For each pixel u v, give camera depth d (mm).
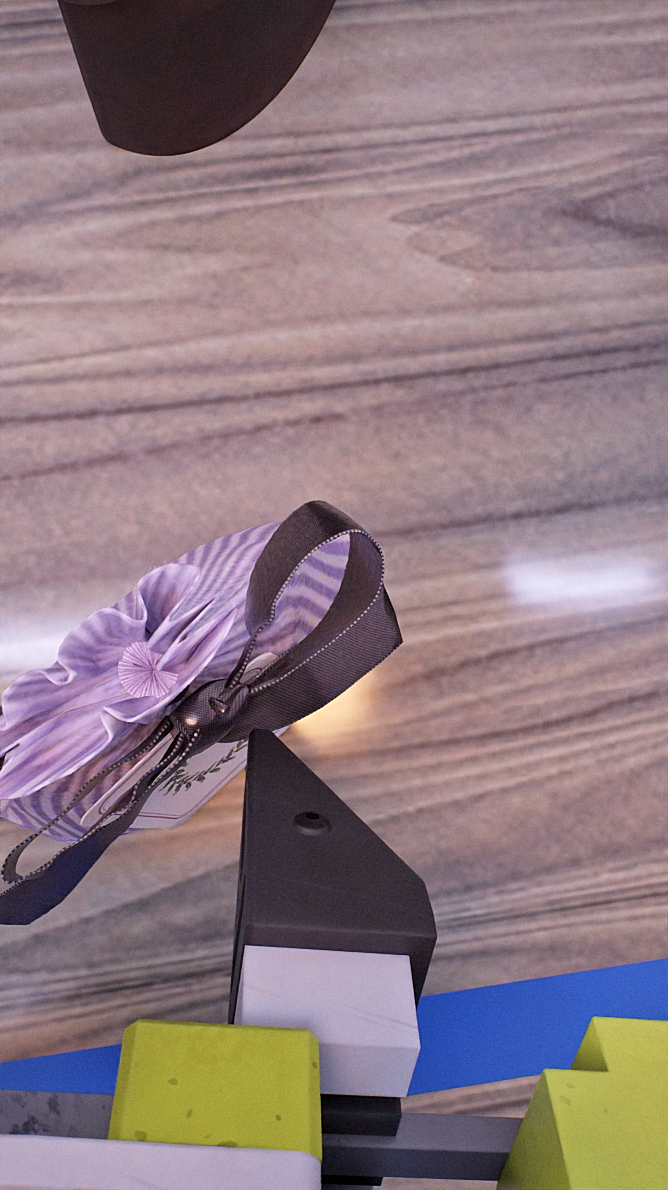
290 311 280
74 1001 262
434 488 278
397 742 272
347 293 281
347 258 282
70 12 225
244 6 243
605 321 285
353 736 271
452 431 280
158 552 273
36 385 275
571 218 287
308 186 283
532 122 289
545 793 273
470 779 272
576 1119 122
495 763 273
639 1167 118
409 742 272
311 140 285
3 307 276
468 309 283
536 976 268
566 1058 267
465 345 282
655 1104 125
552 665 276
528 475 280
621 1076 128
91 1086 260
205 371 277
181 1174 104
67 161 280
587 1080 127
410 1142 136
